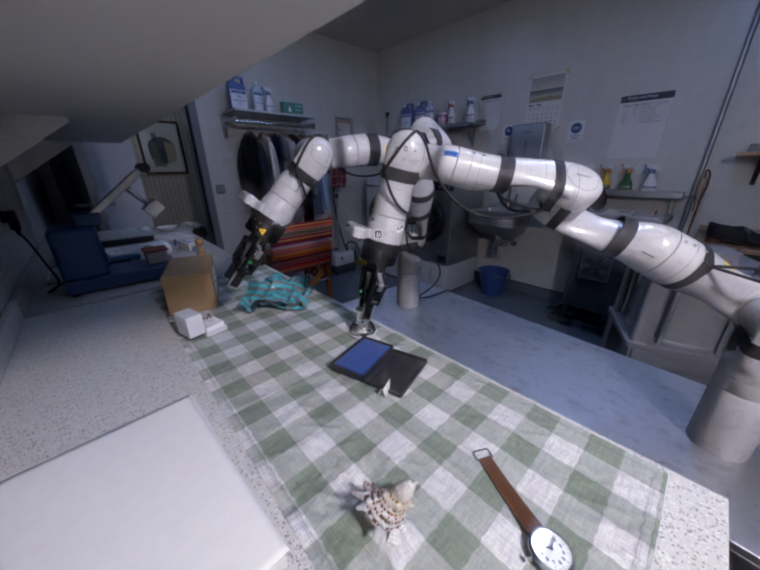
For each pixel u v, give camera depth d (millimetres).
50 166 2155
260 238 633
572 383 799
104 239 1422
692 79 1961
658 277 546
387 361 566
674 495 337
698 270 509
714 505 327
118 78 411
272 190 635
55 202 2223
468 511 323
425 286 1450
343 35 3224
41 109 618
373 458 383
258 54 329
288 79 3100
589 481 352
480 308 1223
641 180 2267
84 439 413
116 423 439
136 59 340
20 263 949
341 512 323
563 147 2572
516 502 327
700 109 1969
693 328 1282
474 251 3321
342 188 3902
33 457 388
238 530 297
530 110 2678
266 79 2961
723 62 1854
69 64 354
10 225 869
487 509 325
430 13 2772
